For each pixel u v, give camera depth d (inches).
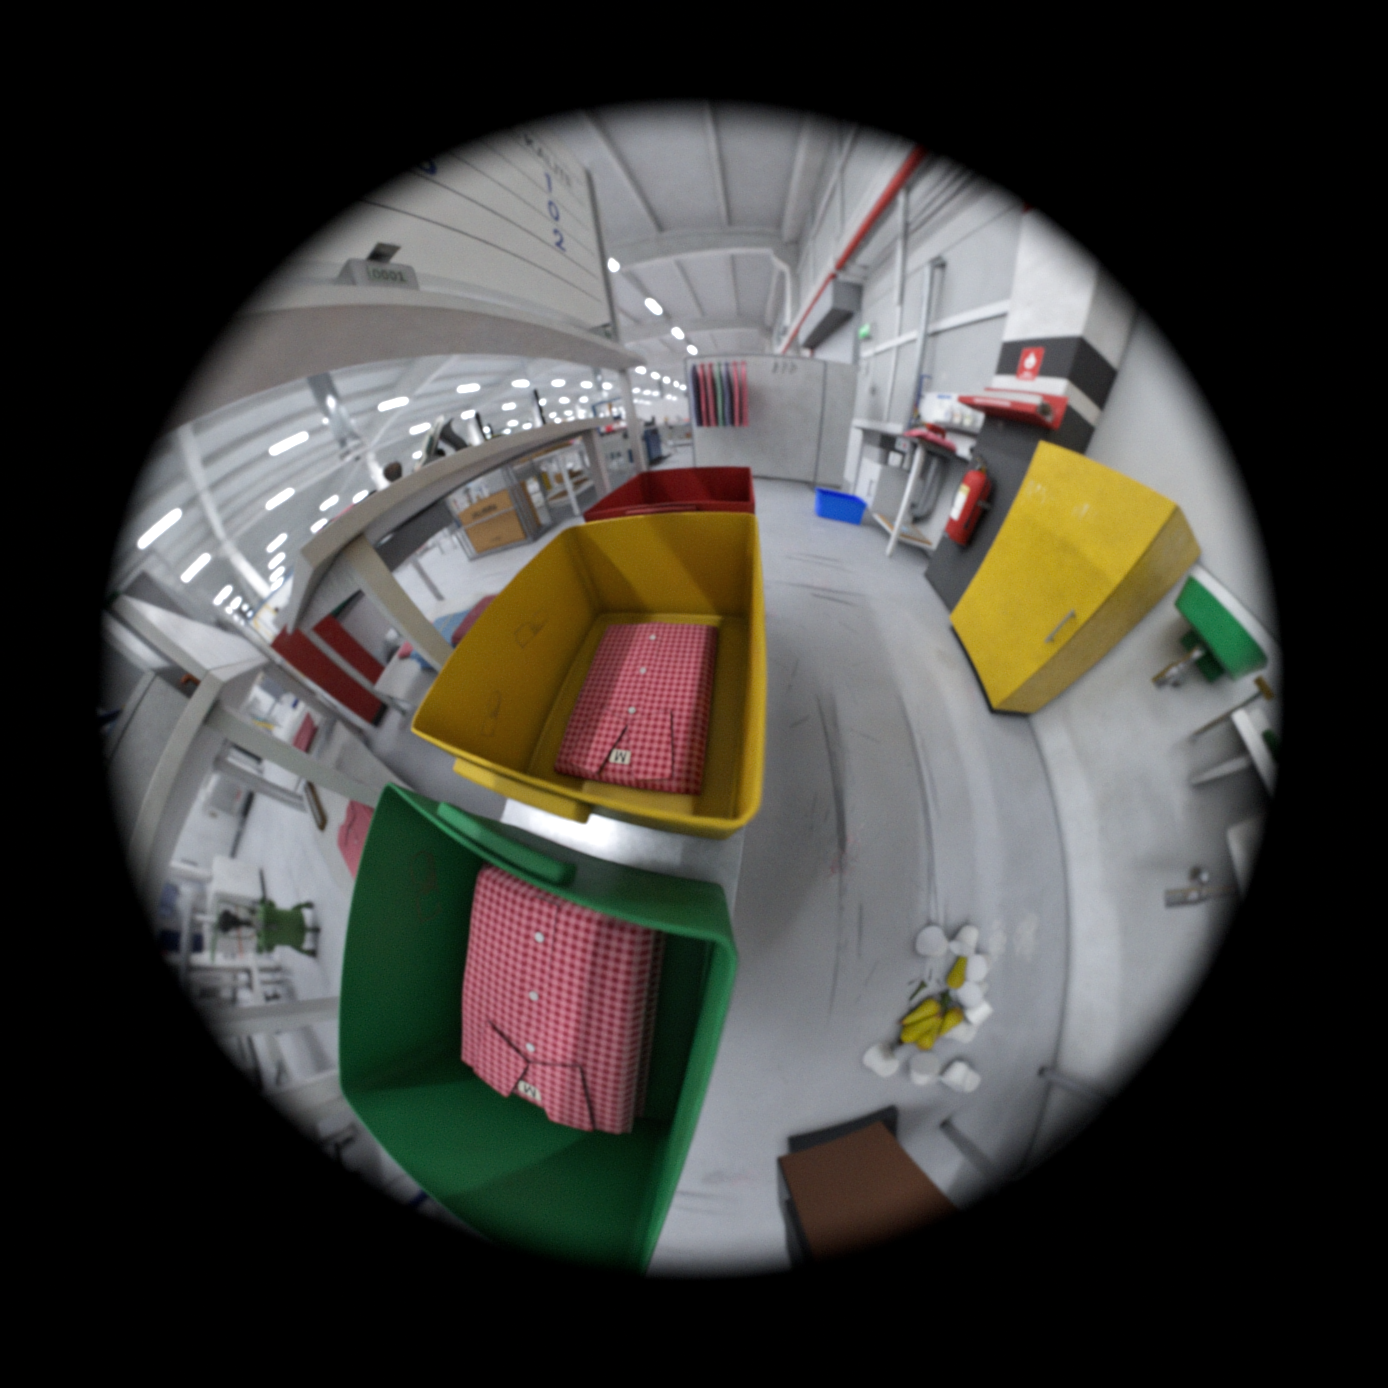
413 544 25.71
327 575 5.71
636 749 14.78
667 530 16.42
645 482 28.56
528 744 15.96
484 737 12.10
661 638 19.86
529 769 15.90
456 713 10.17
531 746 16.28
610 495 21.68
